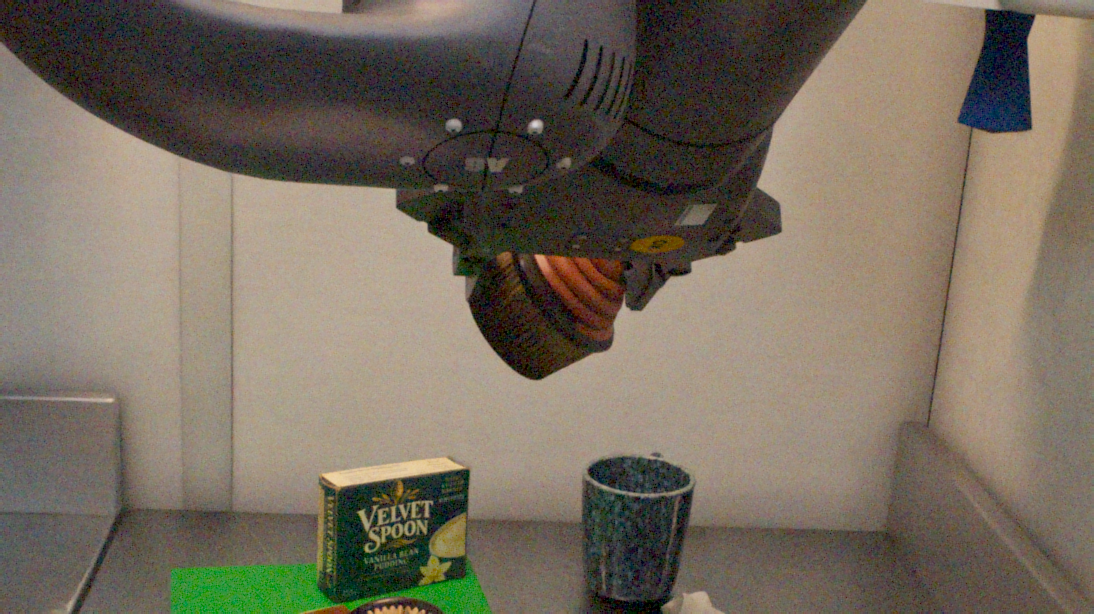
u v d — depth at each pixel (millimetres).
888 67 1155
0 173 1129
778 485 1264
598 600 1115
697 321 1211
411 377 1208
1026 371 1055
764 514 1272
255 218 1156
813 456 1258
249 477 1226
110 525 1184
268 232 1161
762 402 1239
